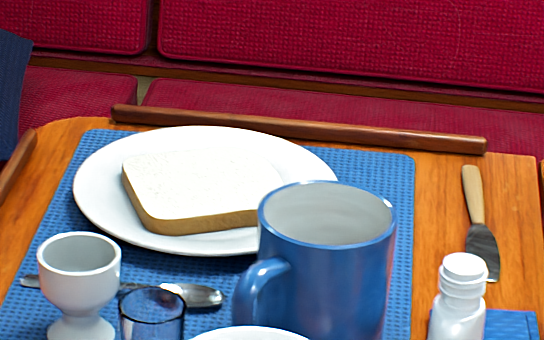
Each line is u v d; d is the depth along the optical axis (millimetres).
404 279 967
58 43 2006
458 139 1135
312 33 1960
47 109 1854
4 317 906
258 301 863
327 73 1997
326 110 1891
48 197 1053
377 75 1969
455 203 1070
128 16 1986
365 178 1093
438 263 993
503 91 1973
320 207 889
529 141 1843
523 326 908
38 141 1132
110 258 880
